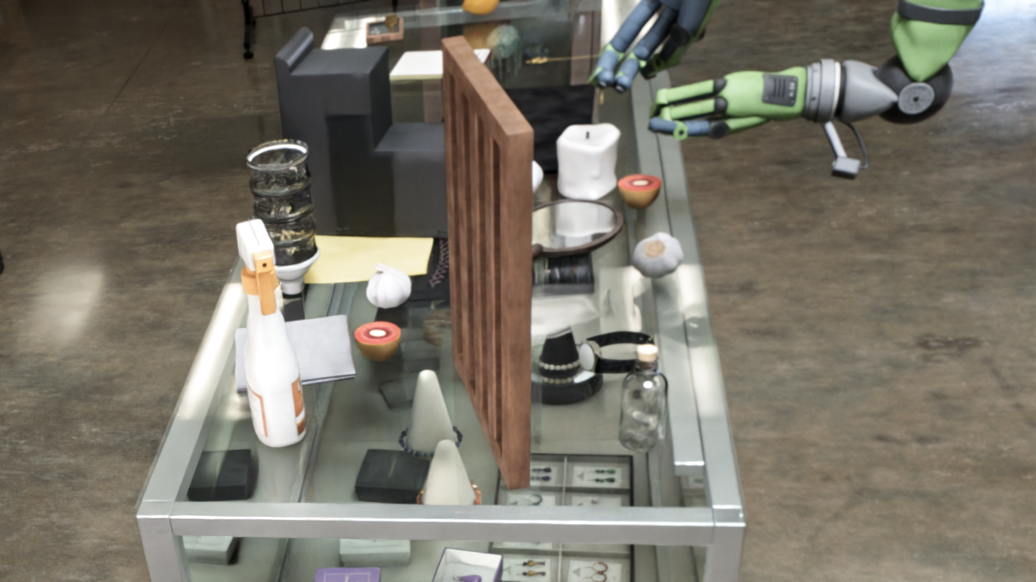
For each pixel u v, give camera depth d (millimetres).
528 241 1001
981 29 4111
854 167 1370
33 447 3104
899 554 2318
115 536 2765
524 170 964
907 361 2775
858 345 2853
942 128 3612
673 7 1081
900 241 3171
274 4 5643
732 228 3366
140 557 2692
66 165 4541
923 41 1295
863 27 4291
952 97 3757
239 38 5347
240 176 4197
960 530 2340
